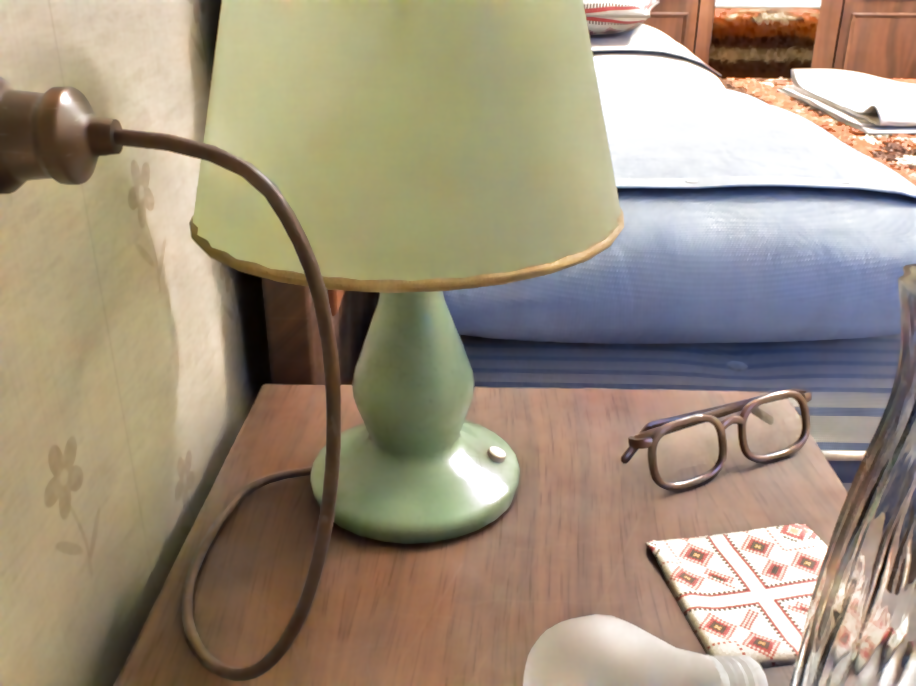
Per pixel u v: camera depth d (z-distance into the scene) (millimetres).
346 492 489
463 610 430
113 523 442
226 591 442
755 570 454
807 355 829
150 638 413
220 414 618
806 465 545
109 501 437
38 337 365
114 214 438
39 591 369
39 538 368
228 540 479
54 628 382
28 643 361
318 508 505
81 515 407
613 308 752
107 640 437
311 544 476
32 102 262
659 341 794
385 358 469
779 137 878
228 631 417
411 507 476
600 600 436
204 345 581
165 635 415
